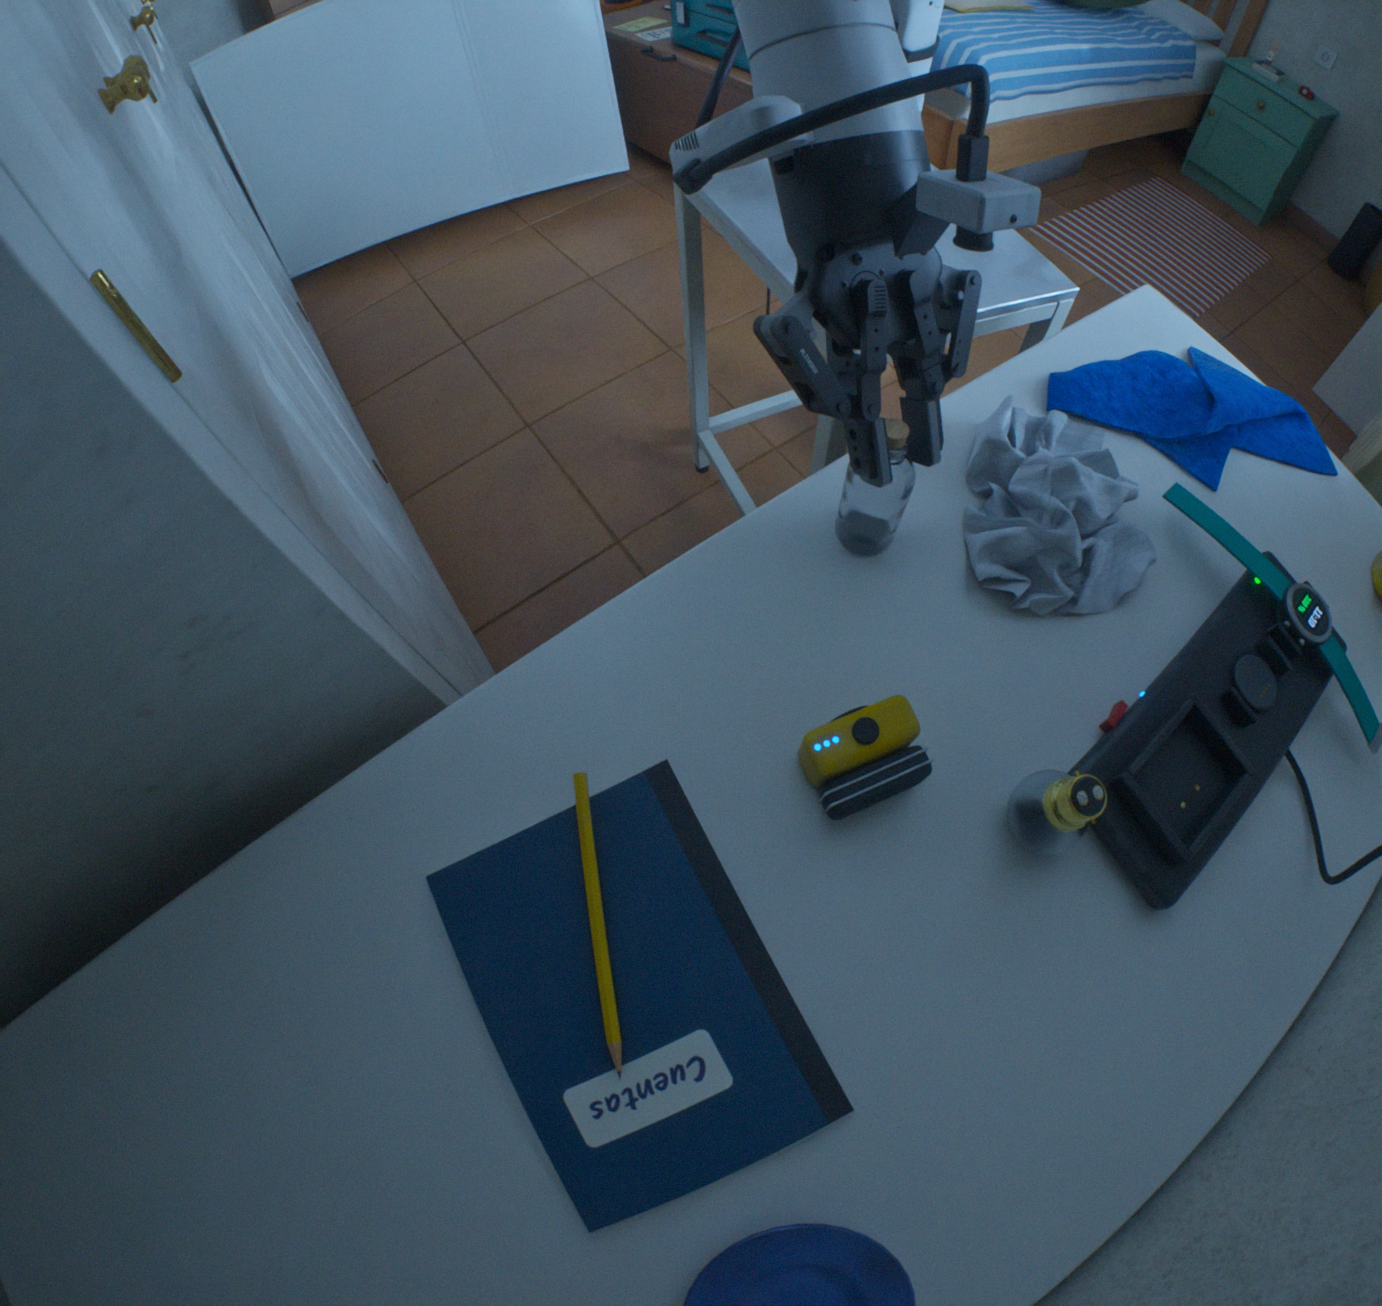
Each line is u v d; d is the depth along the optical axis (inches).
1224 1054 10.97
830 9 7.73
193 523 9.72
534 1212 10.83
